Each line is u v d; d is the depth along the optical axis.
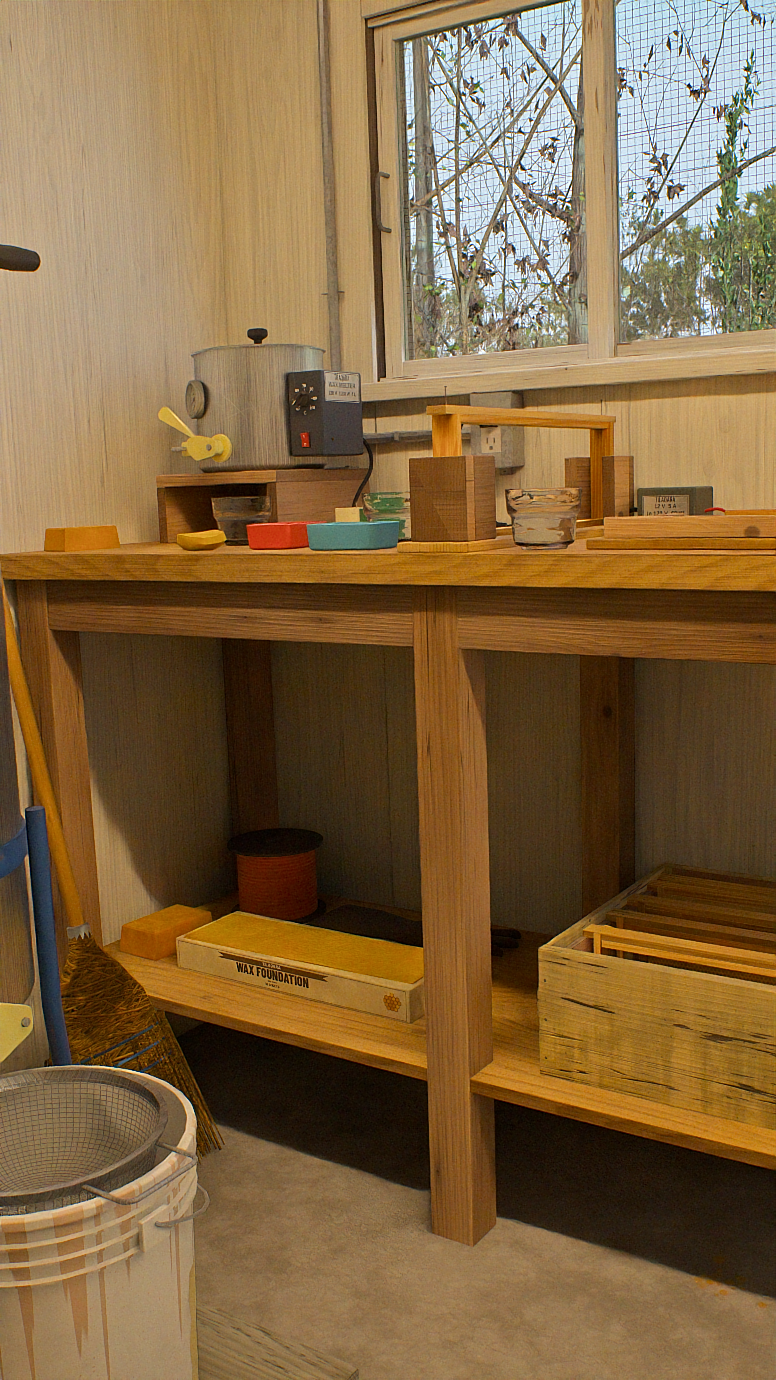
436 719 1.561
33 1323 1.082
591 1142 1.909
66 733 1.968
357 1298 1.554
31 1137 1.345
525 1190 1.784
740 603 1.331
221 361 2.005
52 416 2.011
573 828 2.095
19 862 1.340
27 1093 1.339
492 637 1.503
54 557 1.866
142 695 2.215
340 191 2.157
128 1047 1.804
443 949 1.607
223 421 2.020
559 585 1.422
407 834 2.282
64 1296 1.085
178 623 1.776
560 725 2.080
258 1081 2.149
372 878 2.340
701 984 1.479
